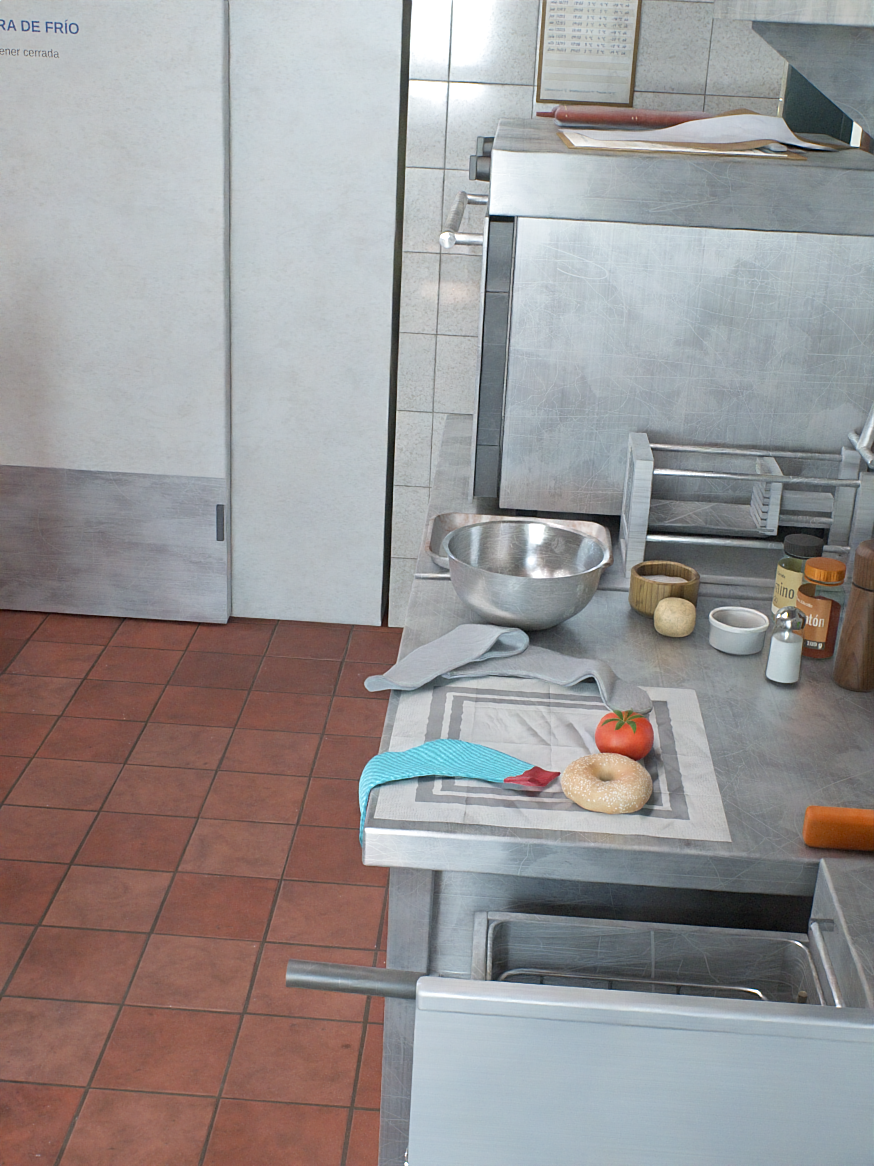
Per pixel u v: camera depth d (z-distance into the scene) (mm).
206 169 3560
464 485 2291
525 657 1669
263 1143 2206
